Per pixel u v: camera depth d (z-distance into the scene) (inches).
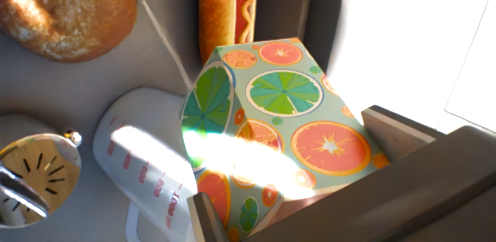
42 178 12.07
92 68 13.80
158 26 15.20
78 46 10.61
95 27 10.35
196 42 17.15
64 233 16.16
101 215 17.36
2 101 11.90
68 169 12.66
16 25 9.81
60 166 12.39
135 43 14.73
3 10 9.60
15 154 11.08
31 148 11.38
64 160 12.41
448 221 4.08
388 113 6.93
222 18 15.38
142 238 20.42
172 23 15.66
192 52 17.23
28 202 10.90
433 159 4.74
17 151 11.09
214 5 15.14
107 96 14.80
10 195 10.53
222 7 15.14
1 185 10.50
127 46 14.51
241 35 16.10
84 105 14.21
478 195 4.19
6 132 11.30
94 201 16.67
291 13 18.24
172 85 17.17
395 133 6.56
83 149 15.04
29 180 11.76
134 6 11.42
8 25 9.83
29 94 12.47
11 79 11.83
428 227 4.11
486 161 4.40
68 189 13.00
